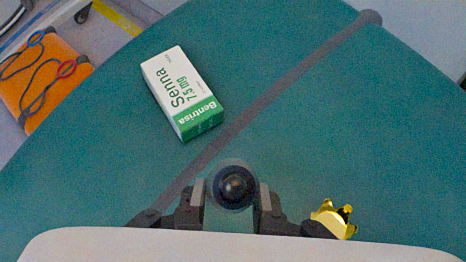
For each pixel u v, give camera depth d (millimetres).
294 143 364
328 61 403
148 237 52
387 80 419
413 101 421
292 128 368
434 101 431
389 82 419
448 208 395
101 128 312
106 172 304
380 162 385
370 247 64
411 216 379
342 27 425
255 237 58
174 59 329
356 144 383
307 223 193
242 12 392
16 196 268
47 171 285
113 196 302
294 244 59
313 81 390
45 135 291
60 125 298
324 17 422
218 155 340
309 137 370
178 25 364
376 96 407
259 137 356
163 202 313
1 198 261
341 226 276
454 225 391
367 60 419
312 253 58
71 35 930
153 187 315
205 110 325
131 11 997
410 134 406
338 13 431
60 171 289
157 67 322
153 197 313
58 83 695
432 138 414
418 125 413
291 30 402
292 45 396
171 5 875
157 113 332
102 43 958
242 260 53
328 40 412
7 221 259
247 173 183
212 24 376
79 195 291
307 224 192
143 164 317
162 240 52
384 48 433
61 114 301
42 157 285
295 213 346
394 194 380
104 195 299
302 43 401
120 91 326
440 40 566
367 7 591
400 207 378
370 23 440
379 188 377
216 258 52
